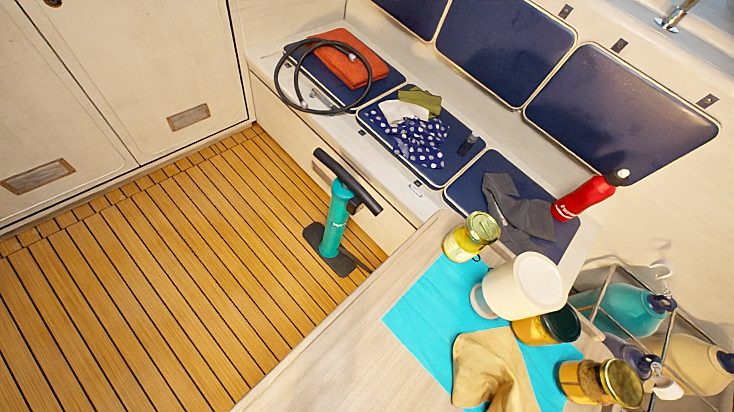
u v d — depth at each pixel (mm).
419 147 998
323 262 1220
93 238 1077
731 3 1003
